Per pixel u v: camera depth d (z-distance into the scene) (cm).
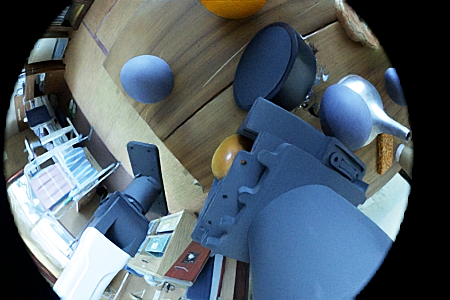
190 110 16.7
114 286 109.9
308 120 13.8
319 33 8.0
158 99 13.0
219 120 16.6
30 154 57.3
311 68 5.8
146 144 20.3
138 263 96.1
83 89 94.0
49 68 60.7
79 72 84.6
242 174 5.7
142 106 17.8
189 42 12.4
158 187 23.3
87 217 146.0
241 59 11.2
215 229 6.6
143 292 104.4
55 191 61.2
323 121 9.6
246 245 5.9
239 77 11.5
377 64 5.6
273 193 5.0
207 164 20.3
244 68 10.6
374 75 6.9
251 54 9.4
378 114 6.1
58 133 93.8
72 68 82.8
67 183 74.4
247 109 9.9
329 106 8.5
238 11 7.1
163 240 111.5
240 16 8.0
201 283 73.5
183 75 14.6
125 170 133.9
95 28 59.3
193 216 144.9
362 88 7.3
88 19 52.4
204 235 7.3
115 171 140.8
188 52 13.1
